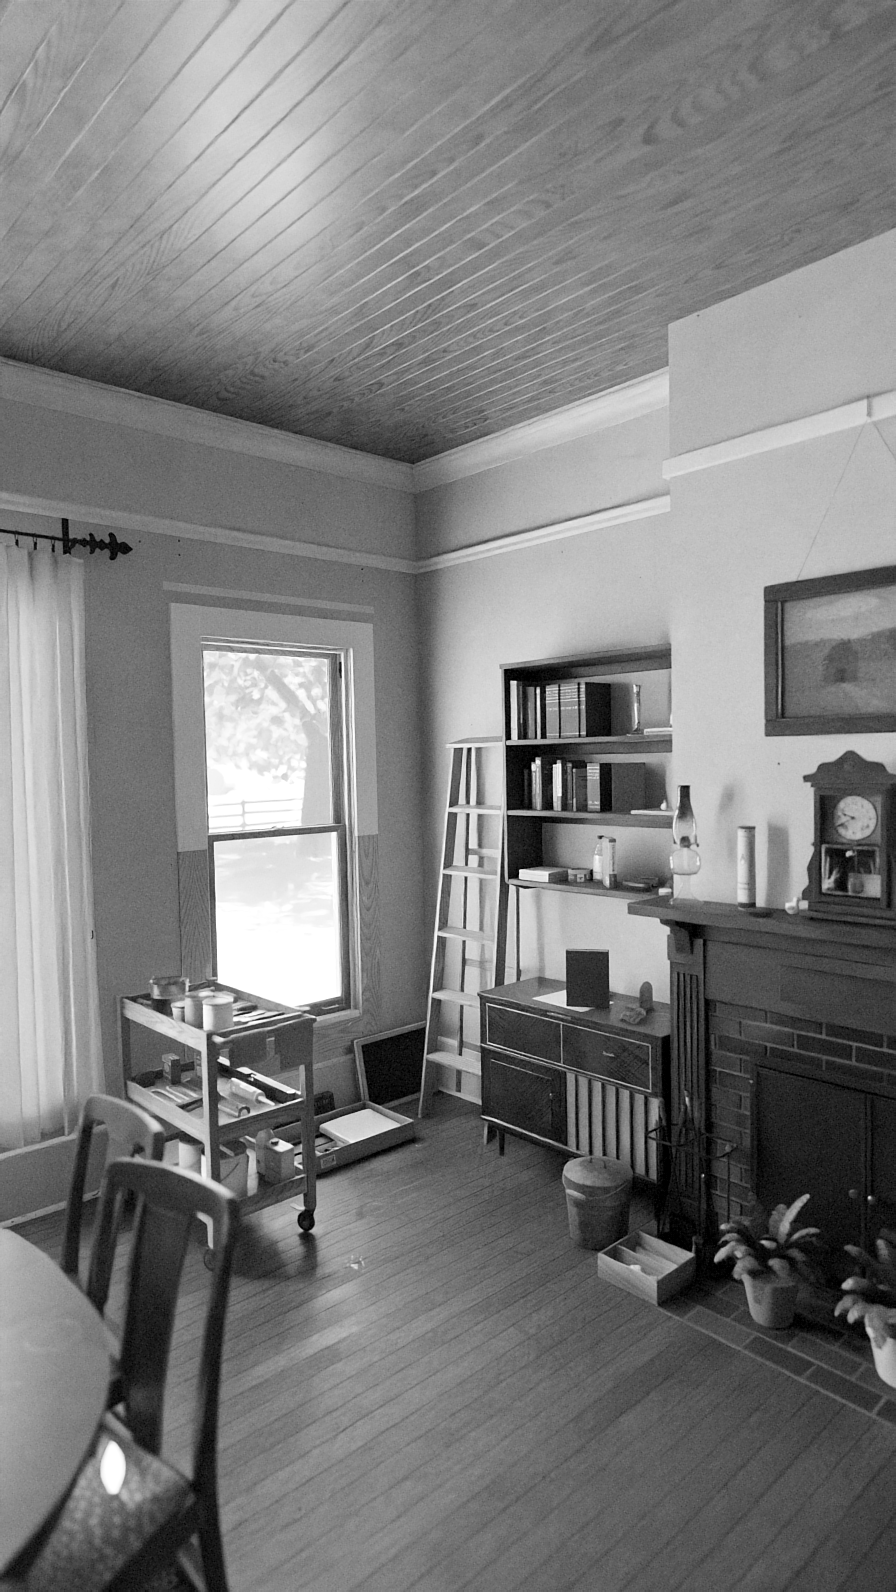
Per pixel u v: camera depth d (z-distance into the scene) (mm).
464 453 4746
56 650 3698
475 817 4915
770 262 3032
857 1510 2249
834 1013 3076
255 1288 3255
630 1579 2074
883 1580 2058
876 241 2892
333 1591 2059
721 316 3293
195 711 4259
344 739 4899
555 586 4434
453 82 2195
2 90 2190
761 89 2240
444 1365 2819
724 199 2682
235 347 3568
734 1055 3386
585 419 4222
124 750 4055
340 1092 4859
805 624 3103
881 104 2301
